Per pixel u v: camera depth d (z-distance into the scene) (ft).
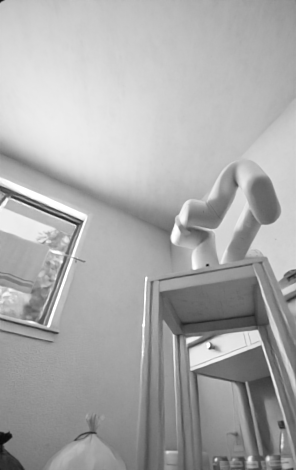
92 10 4.881
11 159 7.432
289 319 1.496
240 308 2.423
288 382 2.017
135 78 5.798
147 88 5.952
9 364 4.212
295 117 5.697
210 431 4.370
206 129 6.653
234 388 3.973
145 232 8.822
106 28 5.104
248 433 3.470
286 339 1.424
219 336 3.333
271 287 1.708
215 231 6.848
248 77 5.699
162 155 7.271
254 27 5.000
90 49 5.390
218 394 4.551
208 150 7.104
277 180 5.423
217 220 2.659
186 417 2.091
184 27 5.056
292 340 1.428
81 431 4.165
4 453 2.873
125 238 8.023
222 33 5.107
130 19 4.983
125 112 6.389
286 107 6.154
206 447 4.302
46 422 3.984
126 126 6.662
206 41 5.222
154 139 6.913
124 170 7.688
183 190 8.183
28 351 4.500
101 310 5.884
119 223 8.341
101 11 4.892
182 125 6.596
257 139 6.768
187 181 7.917
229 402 4.272
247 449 3.385
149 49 5.364
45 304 5.640
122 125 6.645
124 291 6.630
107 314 5.904
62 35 5.205
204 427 4.523
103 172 7.762
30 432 3.788
